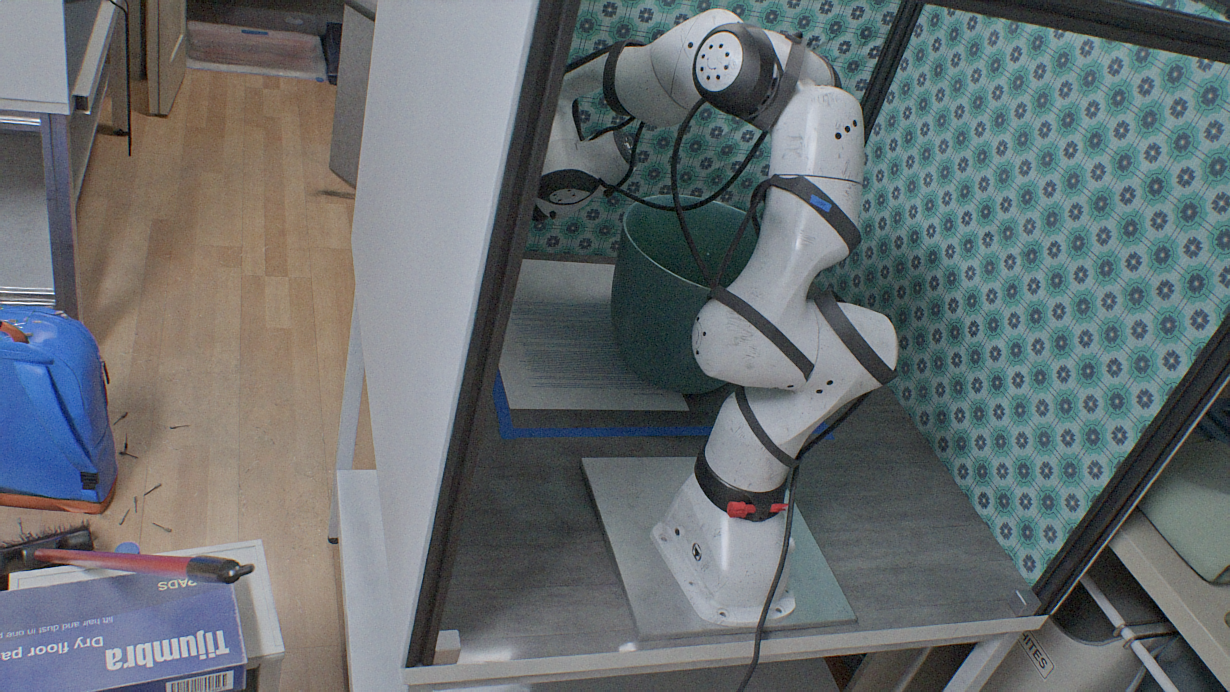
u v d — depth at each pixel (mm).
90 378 1922
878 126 1871
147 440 2288
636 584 1276
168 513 2138
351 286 2963
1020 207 1518
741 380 1152
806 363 1140
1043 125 1478
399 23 1295
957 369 1641
